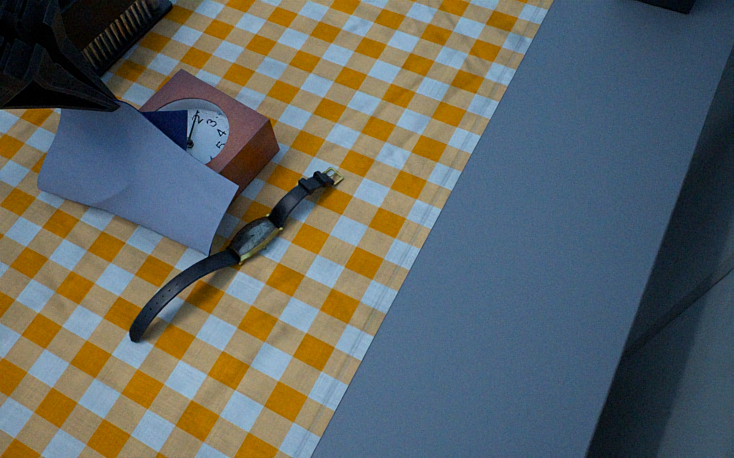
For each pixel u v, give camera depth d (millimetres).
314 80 586
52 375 472
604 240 490
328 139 553
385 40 602
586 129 538
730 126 757
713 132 845
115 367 472
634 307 463
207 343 475
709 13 587
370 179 531
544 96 558
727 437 383
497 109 555
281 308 483
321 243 506
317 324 475
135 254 515
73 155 514
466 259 491
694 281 622
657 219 495
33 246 525
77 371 472
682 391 508
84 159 511
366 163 539
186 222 478
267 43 611
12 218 540
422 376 452
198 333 479
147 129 477
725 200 646
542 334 459
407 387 449
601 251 486
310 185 510
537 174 522
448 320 469
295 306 483
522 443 426
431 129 550
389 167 535
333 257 500
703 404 445
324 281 491
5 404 465
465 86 569
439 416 438
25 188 553
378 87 576
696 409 455
